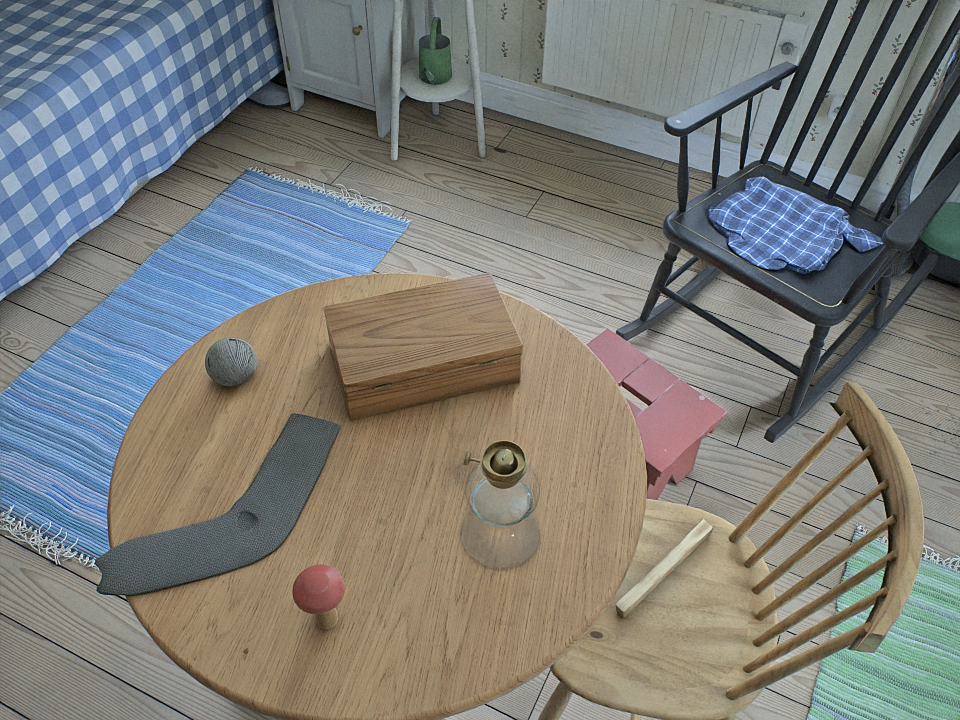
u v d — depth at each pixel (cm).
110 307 254.8
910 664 190.0
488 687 111.4
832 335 252.6
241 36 288.7
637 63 277.6
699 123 204.7
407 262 269.6
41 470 218.5
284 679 111.7
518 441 136.0
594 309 257.8
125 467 131.9
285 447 133.6
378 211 284.8
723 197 225.6
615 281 265.5
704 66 268.5
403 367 133.5
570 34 280.9
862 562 205.6
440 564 122.4
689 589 152.7
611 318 255.7
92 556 203.6
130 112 255.3
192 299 257.3
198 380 142.9
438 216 283.7
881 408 235.7
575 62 287.1
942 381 242.0
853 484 220.1
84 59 241.1
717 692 141.2
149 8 259.8
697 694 141.0
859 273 208.0
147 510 127.2
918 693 185.8
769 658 137.3
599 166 302.0
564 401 141.2
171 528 125.4
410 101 325.5
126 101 253.1
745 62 261.9
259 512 126.2
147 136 263.9
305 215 282.2
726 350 248.2
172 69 265.3
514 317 153.0
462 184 294.6
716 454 225.3
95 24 255.5
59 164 238.6
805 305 199.5
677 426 198.7
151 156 268.2
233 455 133.6
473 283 145.4
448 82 287.3
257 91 318.9
